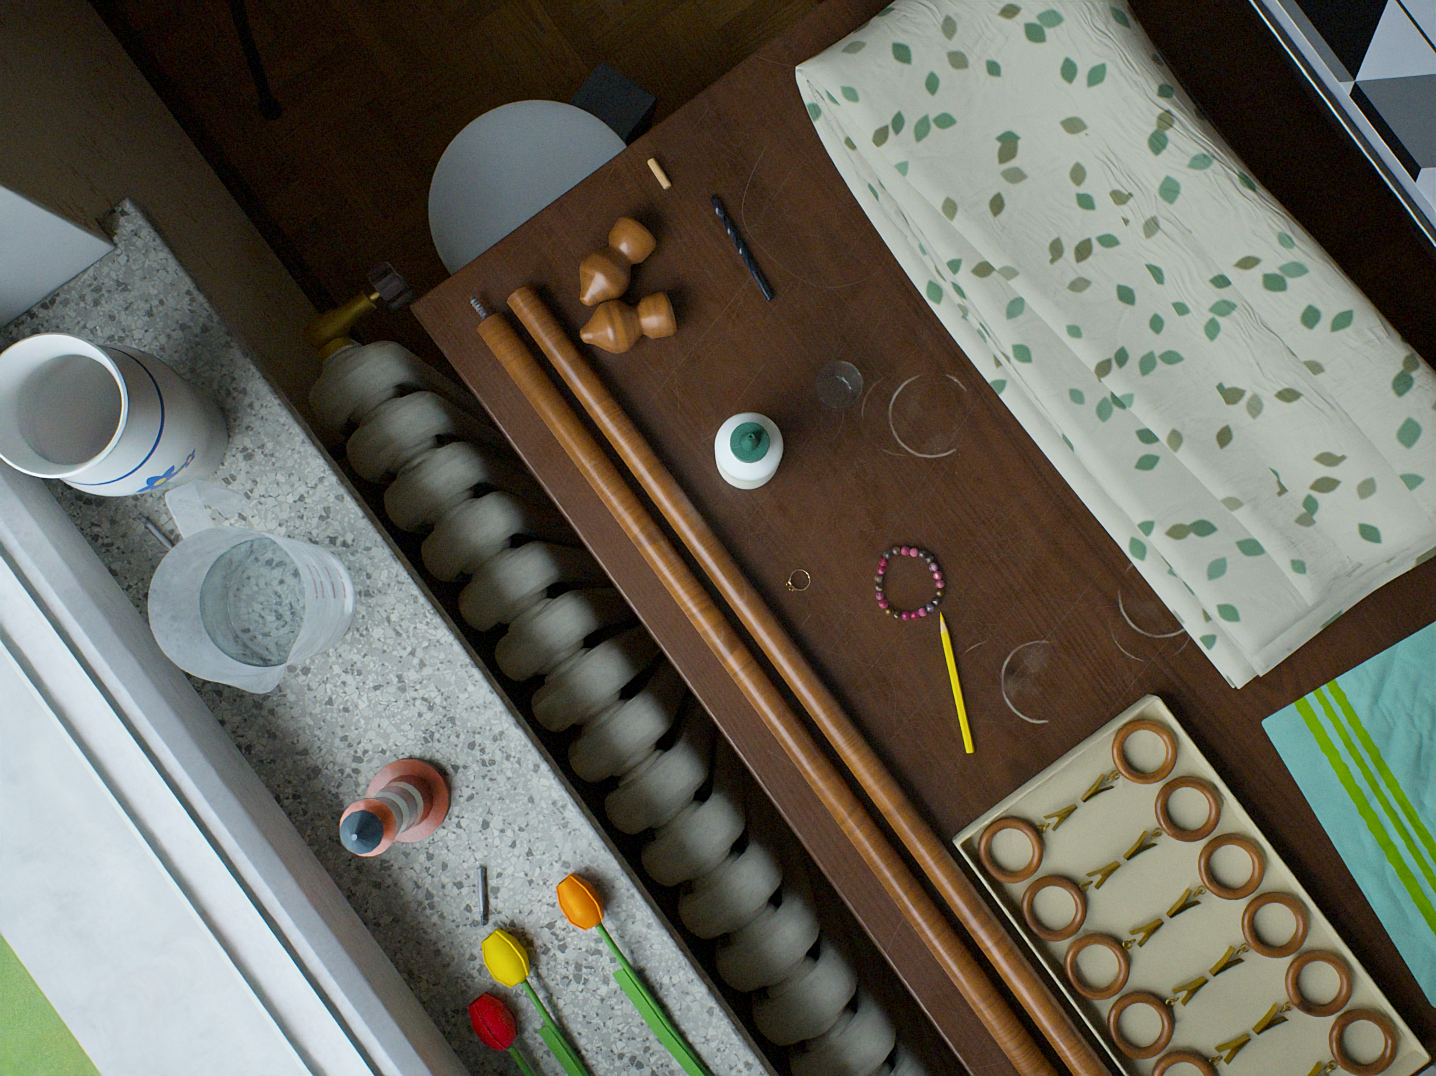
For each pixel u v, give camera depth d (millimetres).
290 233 1928
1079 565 1161
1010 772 1155
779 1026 1167
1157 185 1111
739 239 1166
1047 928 1148
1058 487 1163
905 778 1155
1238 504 1145
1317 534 1140
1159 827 1151
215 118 1933
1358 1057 1144
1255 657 1146
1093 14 1078
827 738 1140
